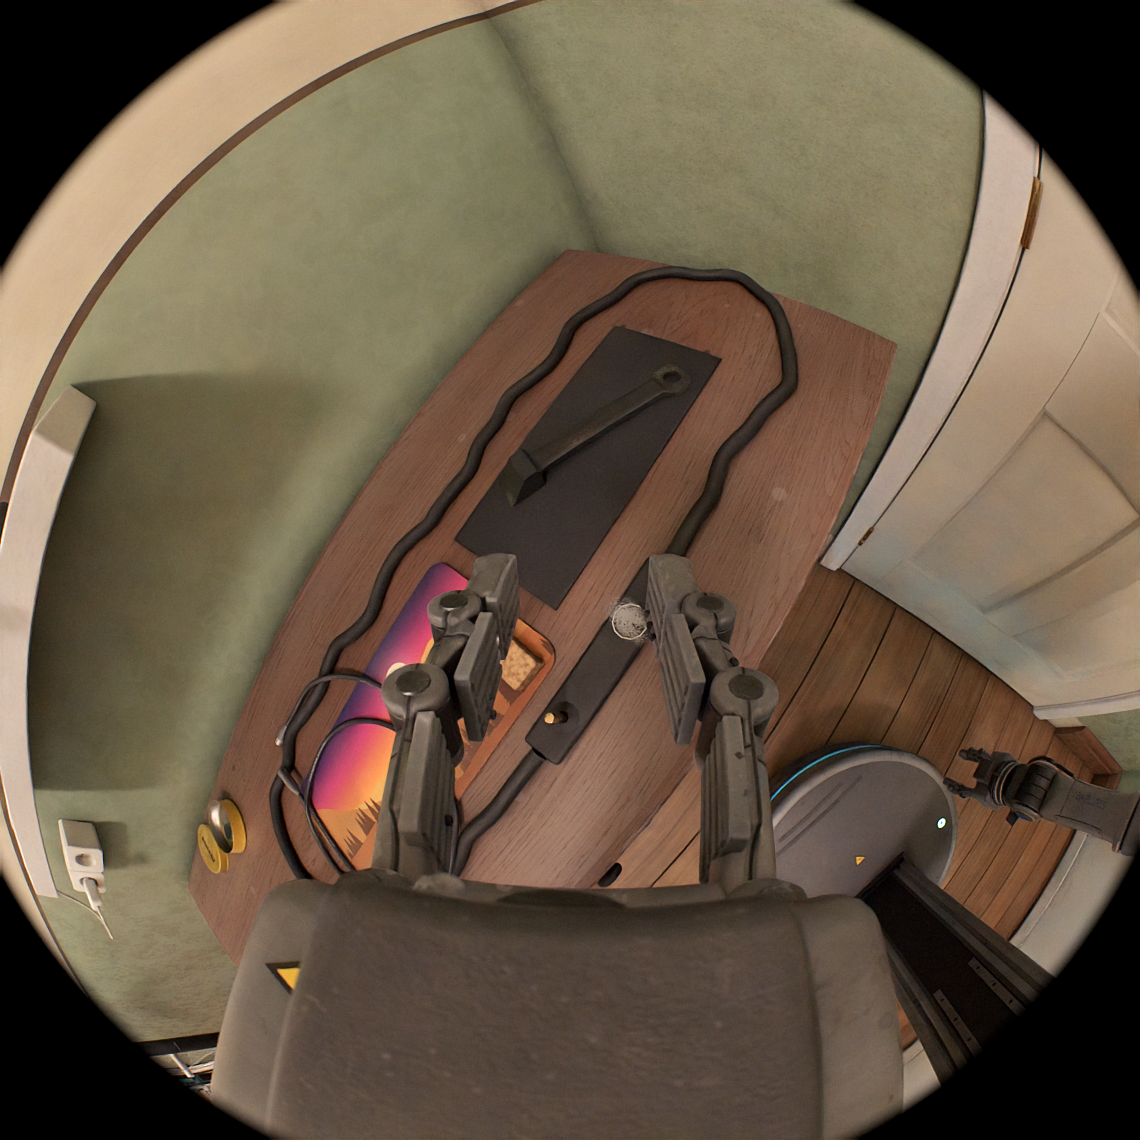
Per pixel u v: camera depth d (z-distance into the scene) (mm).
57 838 179
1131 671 241
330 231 283
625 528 354
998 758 358
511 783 309
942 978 197
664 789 286
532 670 326
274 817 372
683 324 397
